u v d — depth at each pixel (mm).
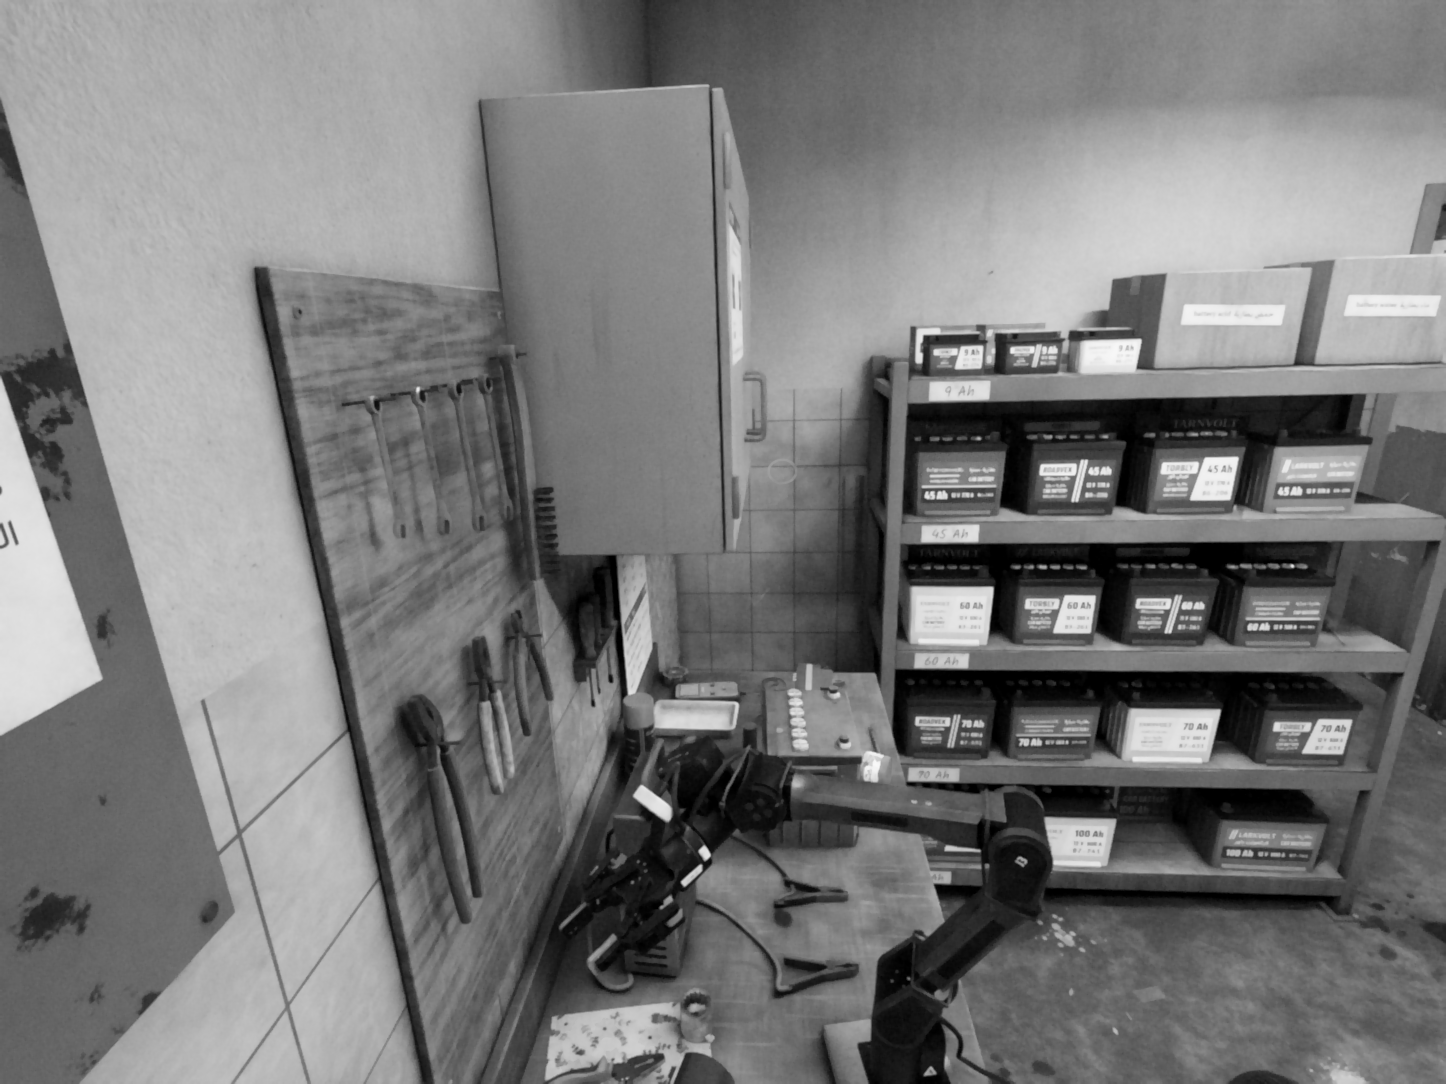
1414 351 1784
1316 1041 1829
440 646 725
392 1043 655
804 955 1096
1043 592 2000
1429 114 1943
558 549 1022
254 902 484
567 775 1202
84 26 369
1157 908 2253
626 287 909
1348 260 1742
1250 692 2115
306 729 539
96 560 366
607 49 1524
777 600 2509
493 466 863
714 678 1958
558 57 1179
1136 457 1970
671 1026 991
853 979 1053
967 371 1851
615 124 854
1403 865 2390
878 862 1278
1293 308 1795
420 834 681
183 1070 425
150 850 397
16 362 328
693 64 2040
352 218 602
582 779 1293
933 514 1970
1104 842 2217
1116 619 2065
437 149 755
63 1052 347
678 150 858
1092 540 1910
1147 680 2194
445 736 734
